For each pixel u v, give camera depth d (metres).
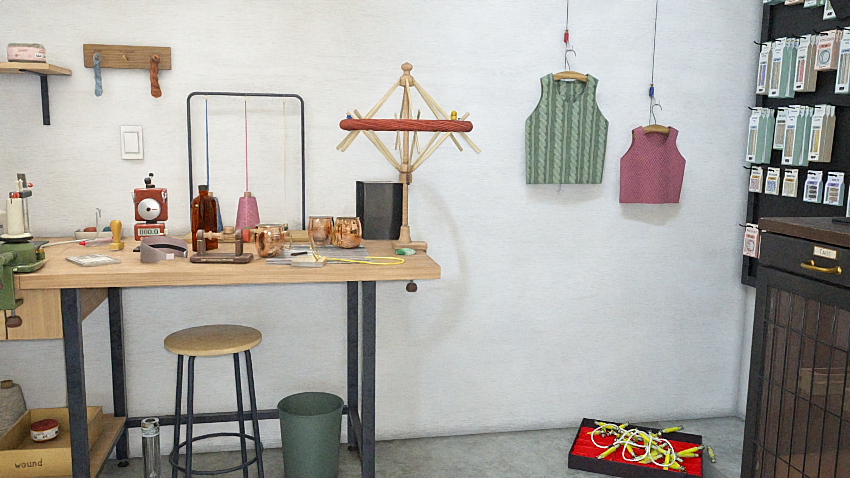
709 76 2.976
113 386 2.610
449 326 2.913
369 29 2.680
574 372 3.054
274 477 2.599
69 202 2.564
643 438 2.760
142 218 2.308
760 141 2.903
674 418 3.183
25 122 2.498
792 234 1.862
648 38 2.899
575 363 3.048
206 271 1.989
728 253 3.115
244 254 2.146
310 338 2.808
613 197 2.971
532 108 2.847
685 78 2.956
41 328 2.028
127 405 2.708
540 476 2.638
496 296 2.934
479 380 2.974
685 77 2.956
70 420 2.083
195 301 2.701
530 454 2.818
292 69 2.647
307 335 2.804
